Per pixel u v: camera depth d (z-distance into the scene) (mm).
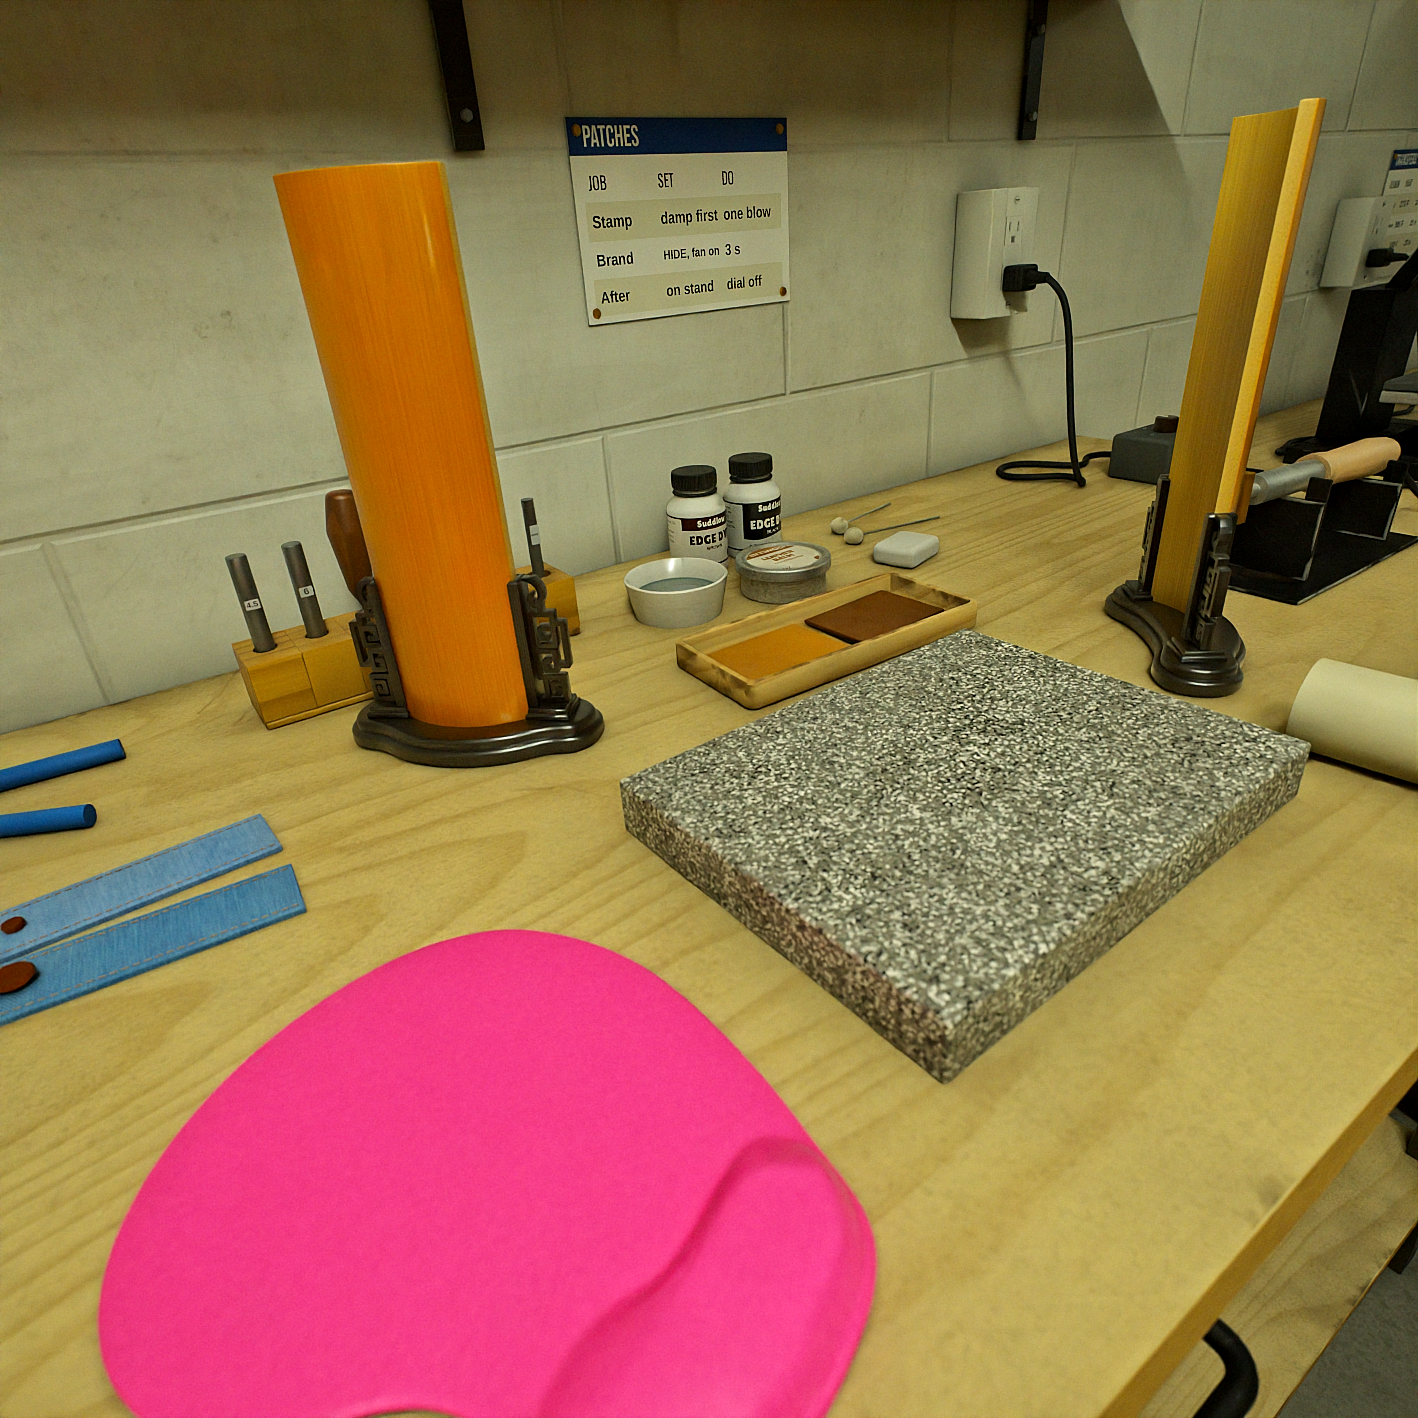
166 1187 285
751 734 464
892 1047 320
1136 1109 292
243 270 581
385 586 494
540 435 735
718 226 760
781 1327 225
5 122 496
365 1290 253
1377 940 351
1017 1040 319
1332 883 381
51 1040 350
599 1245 259
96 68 509
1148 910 365
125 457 579
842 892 350
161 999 365
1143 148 1036
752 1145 281
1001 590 698
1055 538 799
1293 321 1365
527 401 719
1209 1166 274
